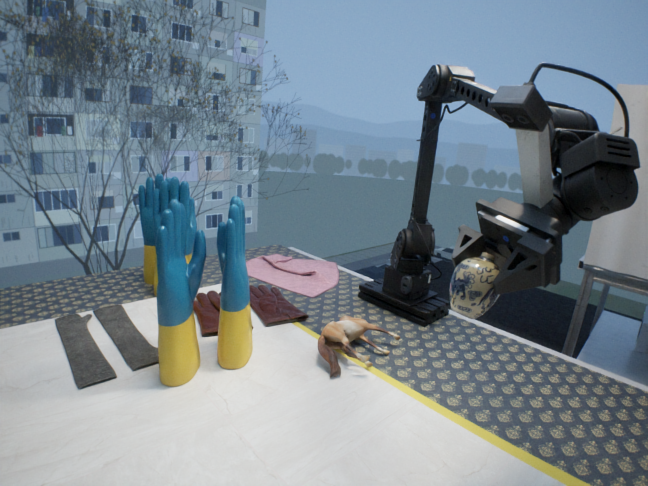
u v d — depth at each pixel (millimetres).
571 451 520
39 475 405
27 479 395
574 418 597
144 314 867
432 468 489
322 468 482
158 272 563
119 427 513
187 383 635
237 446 507
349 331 777
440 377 714
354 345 817
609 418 593
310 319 924
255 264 1277
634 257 1408
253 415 574
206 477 449
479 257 383
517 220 368
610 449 519
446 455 514
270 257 1380
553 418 598
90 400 559
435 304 965
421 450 522
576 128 394
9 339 689
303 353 764
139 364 662
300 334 841
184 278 620
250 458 488
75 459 442
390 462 498
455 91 680
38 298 892
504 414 610
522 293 3573
